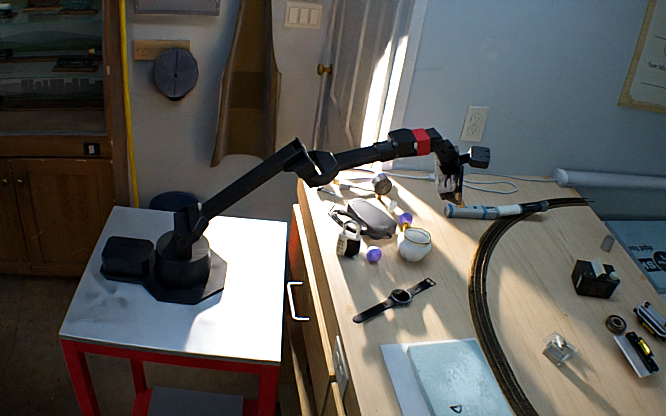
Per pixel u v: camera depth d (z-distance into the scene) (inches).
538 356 44.77
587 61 62.89
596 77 64.38
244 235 56.96
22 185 85.67
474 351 43.28
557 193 68.61
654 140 71.75
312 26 95.09
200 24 91.66
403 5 59.80
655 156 73.50
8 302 92.76
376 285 49.81
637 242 71.90
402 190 63.70
